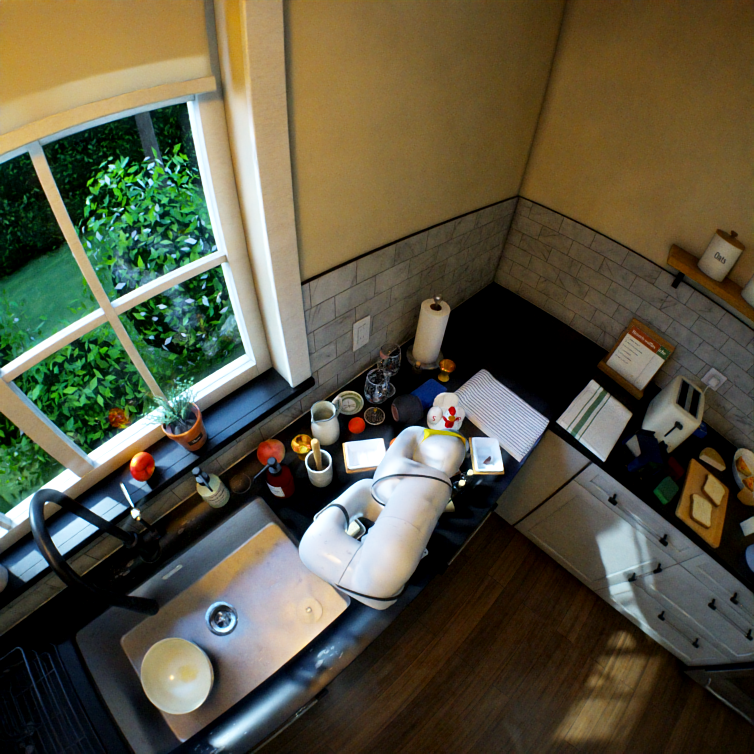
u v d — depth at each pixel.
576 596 1.481
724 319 0.922
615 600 1.312
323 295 0.836
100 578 0.689
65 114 0.288
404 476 0.498
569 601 1.466
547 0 0.655
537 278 1.489
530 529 1.567
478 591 1.525
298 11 0.364
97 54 0.272
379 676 1.252
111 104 0.325
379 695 1.194
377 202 0.780
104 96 0.317
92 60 0.272
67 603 0.624
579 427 1.100
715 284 0.786
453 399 1.064
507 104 0.878
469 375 1.242
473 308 1.514
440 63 0.613
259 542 1.046
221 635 0.841
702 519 0.827
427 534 0.431
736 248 0.705
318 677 0.616
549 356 1.339
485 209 1.177
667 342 1.110
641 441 1.001
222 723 0.520
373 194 0.753
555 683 1.195
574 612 1.425
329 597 0.947
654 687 1.096
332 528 0.492
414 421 1.035
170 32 0.316
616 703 1.081
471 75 0.698
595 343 1.422
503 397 1.174
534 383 1.234
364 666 1.280
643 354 1.188
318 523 0.499
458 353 1.314
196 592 0.912
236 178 0.577
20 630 0.539
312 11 0.377
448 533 0.864
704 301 0.958
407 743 1.047
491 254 1.469
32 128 0.266
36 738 0.376
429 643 1.358
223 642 0.827
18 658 0.446
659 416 1.007
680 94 0.663
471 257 1.332
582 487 1.165
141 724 0.546
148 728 0.554
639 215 1.006
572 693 1.151
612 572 1.250
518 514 1.569
